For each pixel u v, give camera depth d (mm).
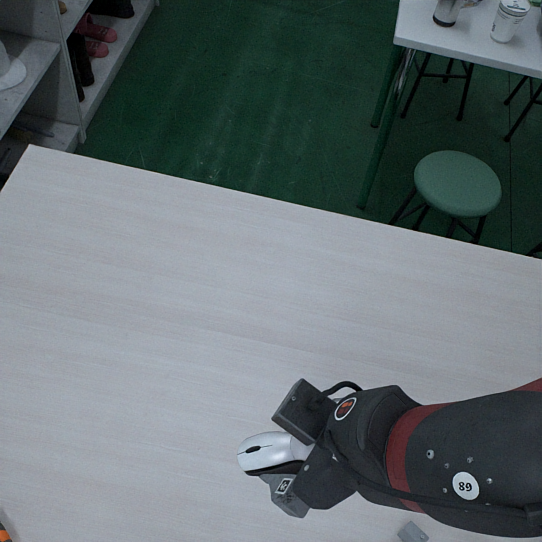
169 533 897
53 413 969
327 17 3089
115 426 971
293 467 621
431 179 1900
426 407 413
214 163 2456
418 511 416
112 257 1139
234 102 2663
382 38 3056
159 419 987
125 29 2682
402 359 1106
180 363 1044
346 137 2639
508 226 2488
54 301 1074
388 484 417
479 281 1225
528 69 1763
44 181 1213
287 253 1198
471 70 2604
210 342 1072
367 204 2449
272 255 1191
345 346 1104
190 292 1121
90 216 1182
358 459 429
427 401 1068
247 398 1026
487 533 364
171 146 2474
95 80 2486
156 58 2748
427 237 1268
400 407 426
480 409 355
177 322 1085
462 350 1133
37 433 949
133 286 1112
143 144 2460
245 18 2993
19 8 1962
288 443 612
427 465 369
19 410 964
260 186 2424
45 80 2188
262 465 614
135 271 1130
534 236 2477
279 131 2604
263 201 1261
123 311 1082
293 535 919
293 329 1109
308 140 2598
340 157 2570
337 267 1196
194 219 1212
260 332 1096
